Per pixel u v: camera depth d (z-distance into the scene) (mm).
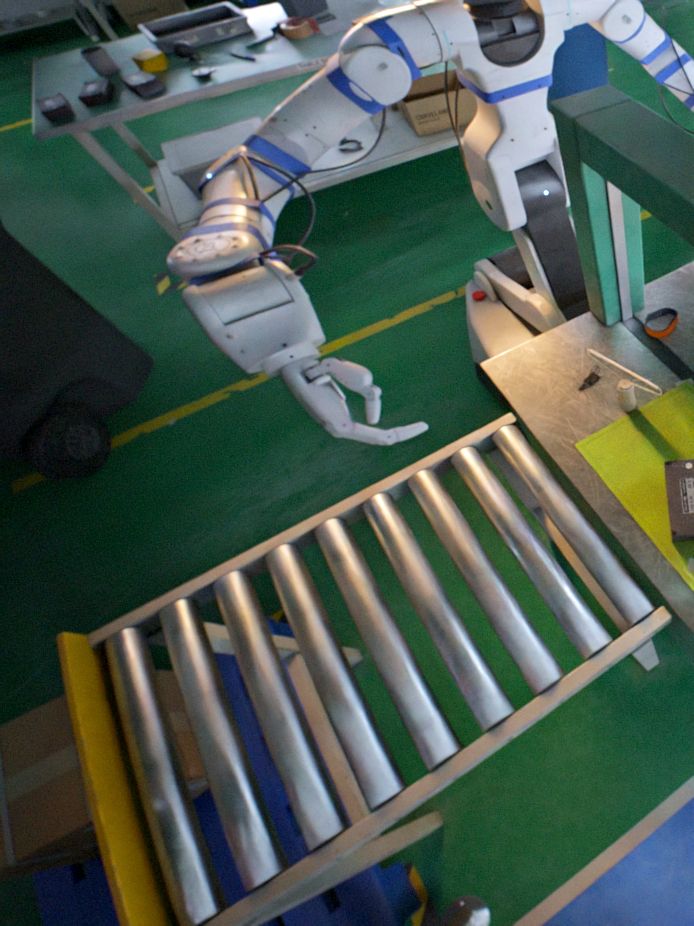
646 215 2634
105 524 1579
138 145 2417
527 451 980
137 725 678
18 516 1576
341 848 615
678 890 1104
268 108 3243
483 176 1169
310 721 1043
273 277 577
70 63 2033
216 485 1681
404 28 820
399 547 857
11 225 2484
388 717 1303
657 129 734
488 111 1066
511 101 1027
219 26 2132
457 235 2503
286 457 1756
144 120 3141
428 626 788
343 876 782
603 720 1320
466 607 1482
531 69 1001
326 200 2652
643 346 1142
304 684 1086
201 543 1560
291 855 1021
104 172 2782
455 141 2706
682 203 650
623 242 998
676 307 1217
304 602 798
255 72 1972
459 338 2107
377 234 2494
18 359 1433
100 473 1686
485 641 1428
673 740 1296
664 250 2473
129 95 1852
